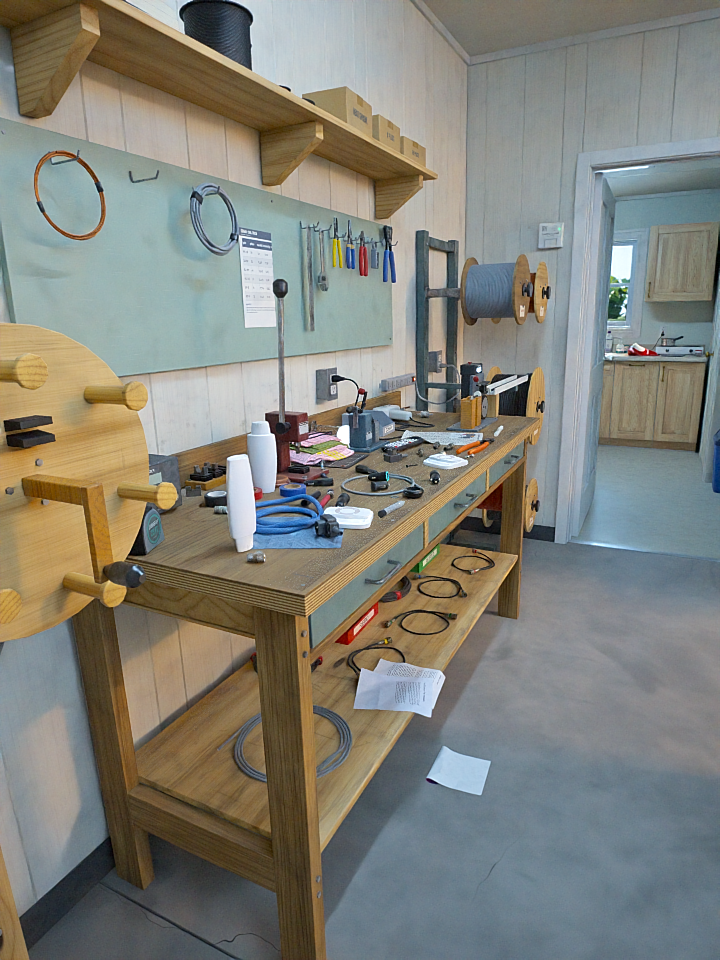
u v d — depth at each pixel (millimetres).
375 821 1628
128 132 1329
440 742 1930
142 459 925
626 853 1506
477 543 3535
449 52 2947
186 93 1414
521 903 1384
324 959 1234
